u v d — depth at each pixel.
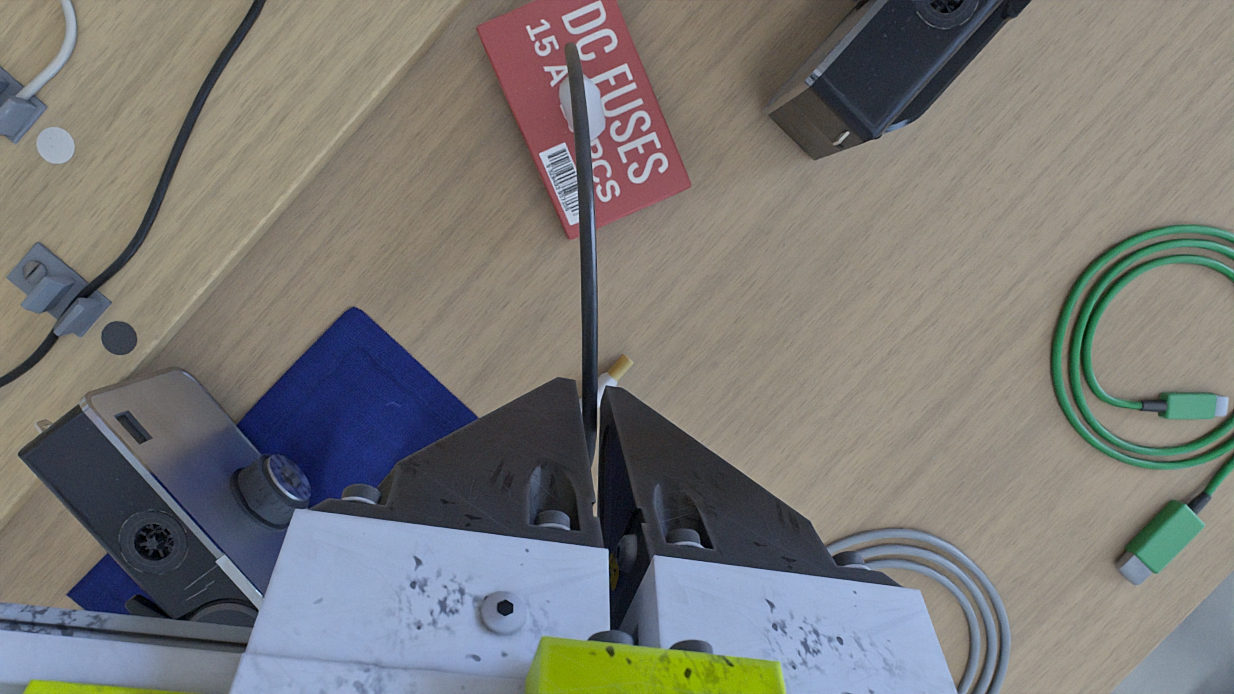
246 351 0.311
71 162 0.287
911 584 0.340
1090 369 0.329
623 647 0.088
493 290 0.314
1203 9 0.316
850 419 0.329
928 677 0.108
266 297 0.309
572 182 0.288
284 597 0.094
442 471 0.123
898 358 0.327
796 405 0.327
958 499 0.337
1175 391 0.336
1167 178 0.324
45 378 0.296
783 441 0.329
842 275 0.321
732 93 0.309
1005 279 0.326
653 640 0.105
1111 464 0.339
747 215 0.316
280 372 0.313
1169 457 0.340
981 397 0.331
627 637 0.092
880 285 0.323
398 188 0.306
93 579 0.318
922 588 0.341
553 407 0.156
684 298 0.319
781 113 0.289
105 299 0.292
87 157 0.287
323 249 0.308
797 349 0.324
